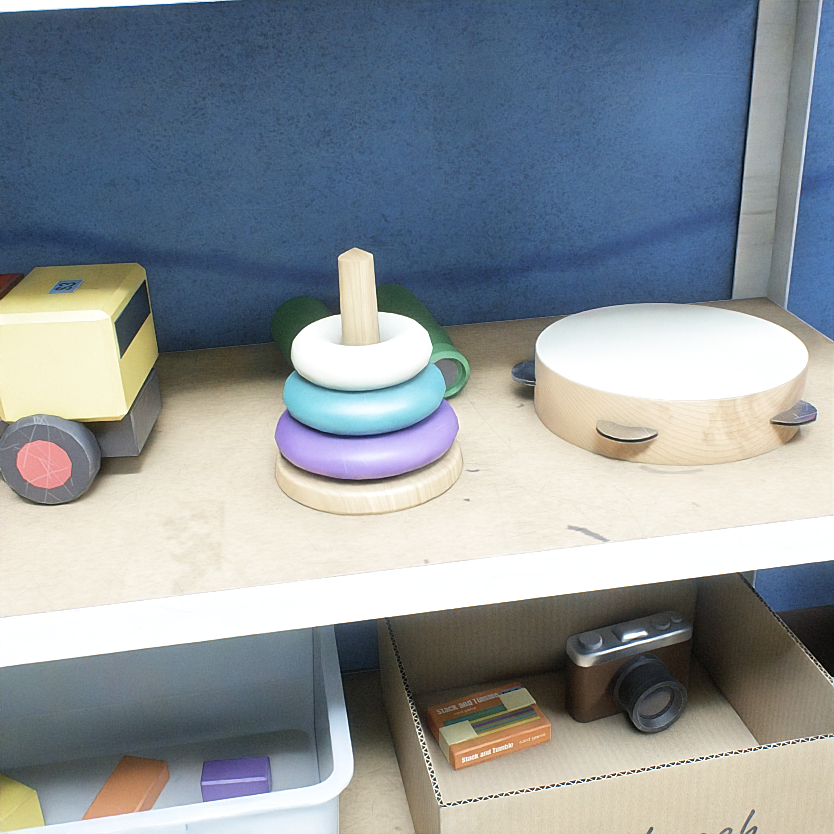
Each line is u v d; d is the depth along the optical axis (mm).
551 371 739
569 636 1079
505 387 834
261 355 918
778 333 784
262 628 605
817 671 863
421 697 1065
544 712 1038
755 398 690
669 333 793
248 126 872
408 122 892
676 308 843
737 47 910
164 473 724
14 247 883
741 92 927
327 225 917
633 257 975
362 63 866
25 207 871
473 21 866
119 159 867
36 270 727
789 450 717
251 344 945
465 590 617
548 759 979
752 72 918
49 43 822
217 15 833
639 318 826
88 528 660
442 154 907
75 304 655
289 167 891
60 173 864
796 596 1176
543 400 761
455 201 926
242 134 874
